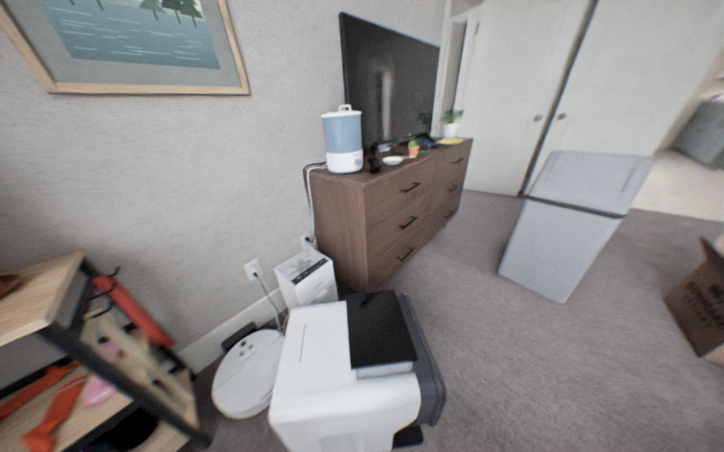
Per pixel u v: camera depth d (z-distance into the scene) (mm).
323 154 1141
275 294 1172
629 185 855
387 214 970
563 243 1042
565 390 815
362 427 553
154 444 685
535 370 882
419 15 1380
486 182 2602
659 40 1574
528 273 1224
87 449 612
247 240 967
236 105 775
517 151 2283
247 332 1041
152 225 702
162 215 713
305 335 642
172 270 783
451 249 1666
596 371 863
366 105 1023
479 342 1002
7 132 469
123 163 611
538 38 1850
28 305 403
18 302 413
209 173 777
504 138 2304
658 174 2805
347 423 528
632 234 1671
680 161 3231
